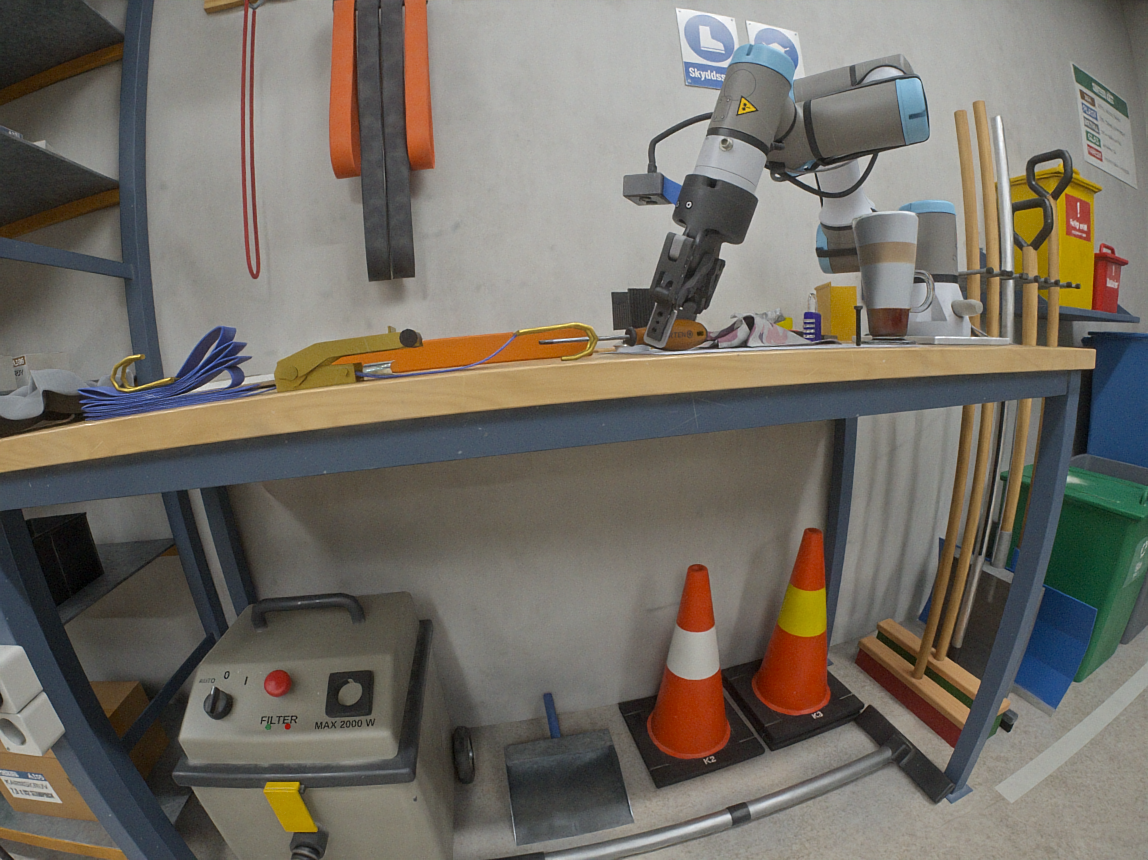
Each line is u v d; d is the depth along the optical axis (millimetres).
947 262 538
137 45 590
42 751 309
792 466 1066
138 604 872
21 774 515
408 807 550
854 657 1160
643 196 426
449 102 775
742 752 901
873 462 1111
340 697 573
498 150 812
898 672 974
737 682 1091
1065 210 809
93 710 487
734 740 940
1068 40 943
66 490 312
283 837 532
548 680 1081
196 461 331
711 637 902
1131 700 690
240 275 780
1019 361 430
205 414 307
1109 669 809
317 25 690
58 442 286
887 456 1116
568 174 843
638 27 789
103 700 689
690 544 1061
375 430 352
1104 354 1080
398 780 528
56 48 522
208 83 676
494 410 364
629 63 807
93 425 290
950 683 881
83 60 579
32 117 597
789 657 961
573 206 859
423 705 679
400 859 572
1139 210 1165
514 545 990
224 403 309
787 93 341
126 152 642
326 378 354
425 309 858
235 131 713
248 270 781
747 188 376
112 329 747
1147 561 761
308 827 505
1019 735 745
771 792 800
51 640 445
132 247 689
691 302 479
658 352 458
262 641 656
